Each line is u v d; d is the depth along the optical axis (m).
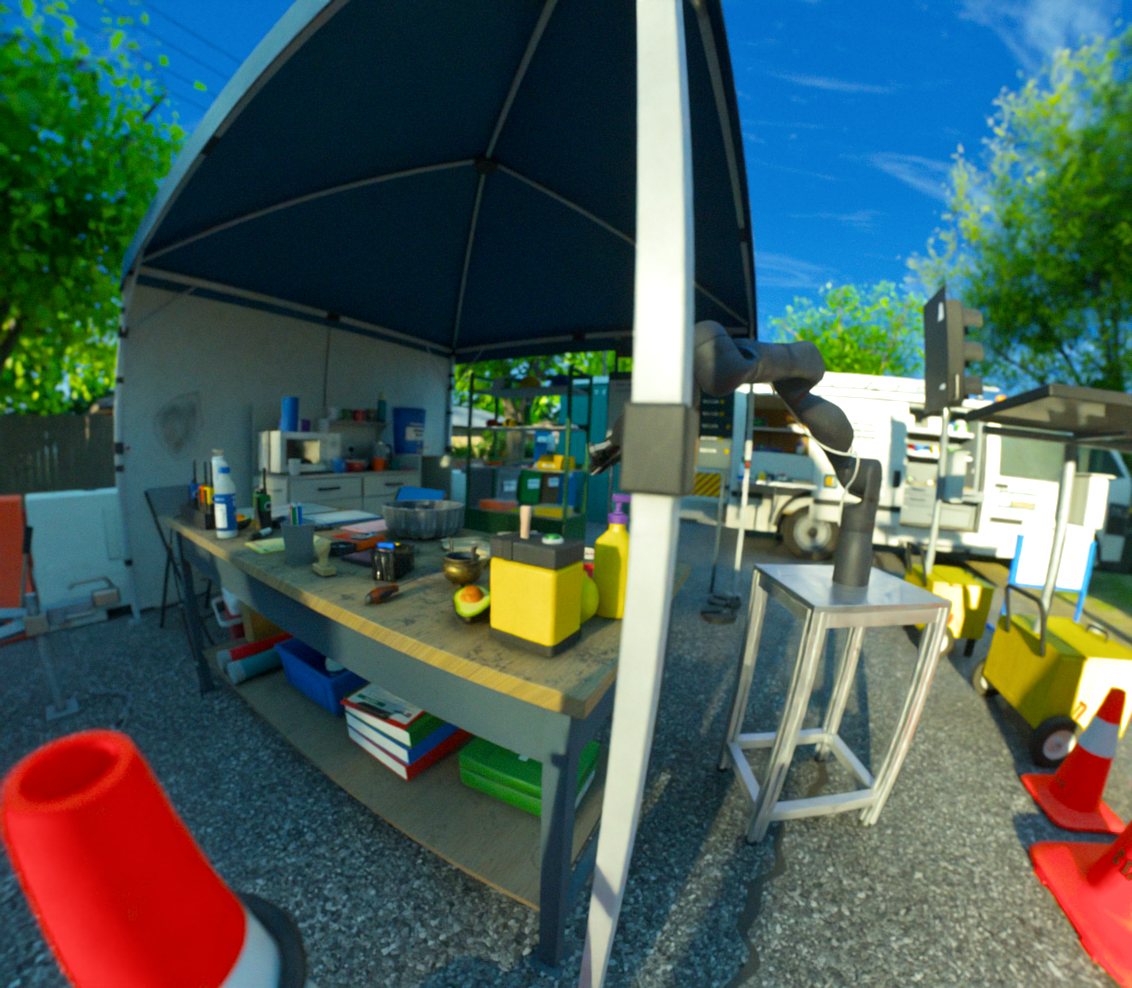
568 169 1.766
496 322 3.587
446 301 3.317
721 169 1.232
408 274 2.772
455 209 2.351
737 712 1.151
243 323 2.163
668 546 0.307
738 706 1.146
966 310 1.736
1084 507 0.940
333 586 0.716
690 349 0.305
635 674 0.327
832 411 0.760
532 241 2.598
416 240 2.468
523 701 0.516
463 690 0.563
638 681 0.326
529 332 3.643
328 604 0.637
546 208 2.326
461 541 1.139
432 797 0.835
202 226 1.558
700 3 0.475
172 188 0.875
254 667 1.180
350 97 0.972
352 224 2.092
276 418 2.439
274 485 2.190
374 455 2.984
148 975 0.076
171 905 0.093
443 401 4.088
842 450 0.806
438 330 3.700
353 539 0.994
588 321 3.323
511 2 0.702
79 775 0.099
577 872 0.675
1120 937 0.328
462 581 0.754
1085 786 0.649
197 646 1.267
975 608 1.744
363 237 2.232
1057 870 0.513
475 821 0.778
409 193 2.063
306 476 2.213
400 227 2.286
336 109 1.017
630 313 3.106
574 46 0.875
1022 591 1.126
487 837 0.736
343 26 0.632
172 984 0.081
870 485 0.859
